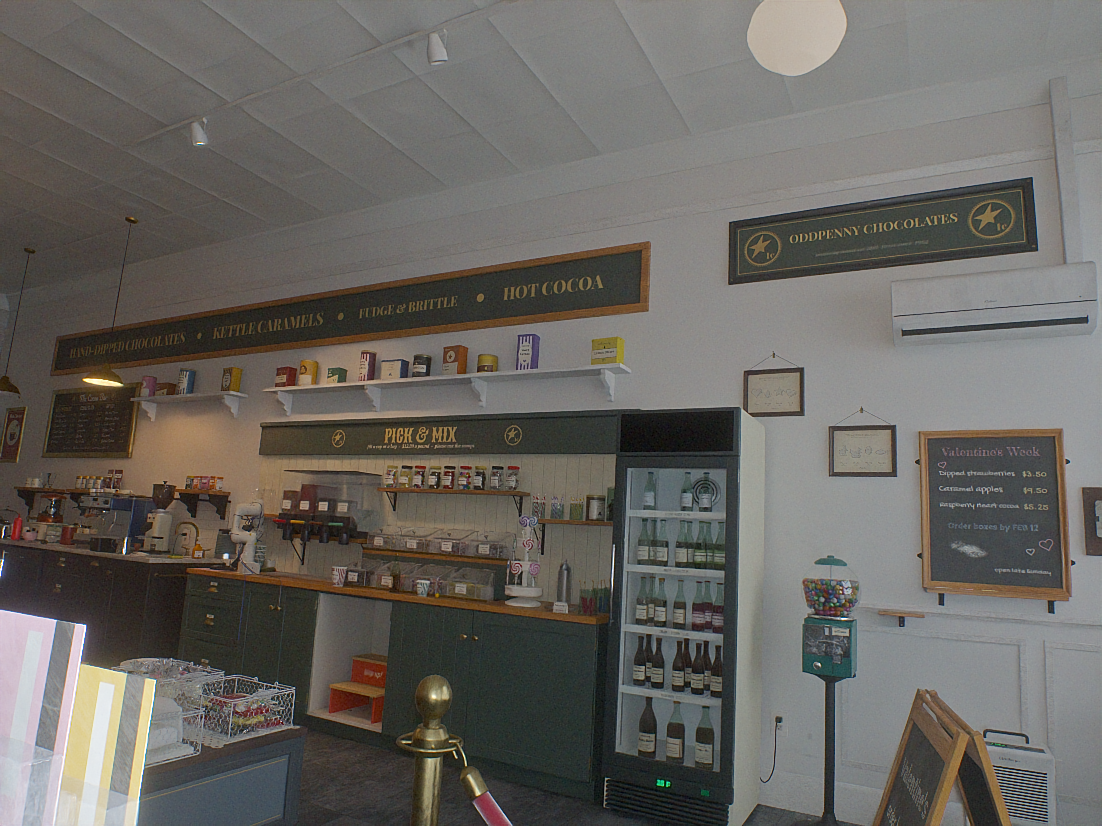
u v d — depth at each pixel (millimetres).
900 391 3513
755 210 4041
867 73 3526
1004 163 3446
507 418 4491
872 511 3480
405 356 5104
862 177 3752
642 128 4148
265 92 3940
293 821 2679
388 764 3757
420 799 1252
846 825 3235
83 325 7333
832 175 3863
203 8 3334
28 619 248
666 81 3702
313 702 4302
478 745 3664
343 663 4534
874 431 3534
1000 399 3297
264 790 2563
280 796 2625
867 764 3288
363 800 3230
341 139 4442
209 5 3301
